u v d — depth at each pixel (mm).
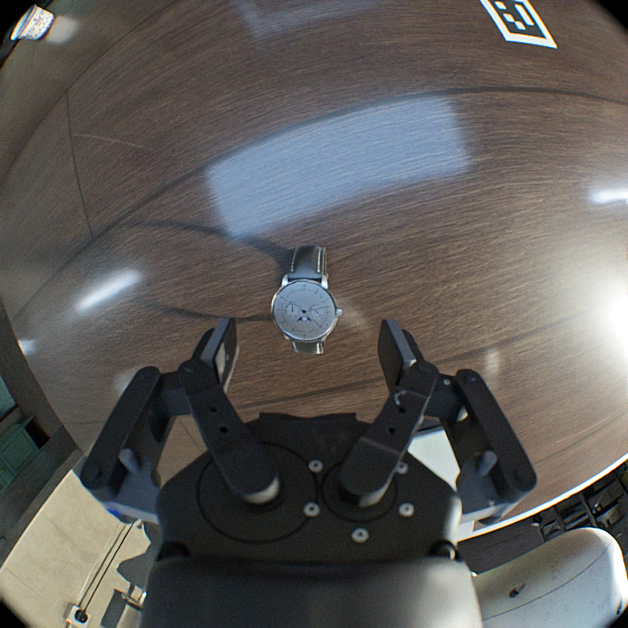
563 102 126
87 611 340
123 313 244
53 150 182
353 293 213
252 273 216
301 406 257
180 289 227
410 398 87
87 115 169
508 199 172
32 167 189
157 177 193
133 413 81
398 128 165
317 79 156
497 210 177
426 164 173
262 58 151
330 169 182
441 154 168
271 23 136
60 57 129
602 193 149
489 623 82
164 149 184
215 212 201
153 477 70
